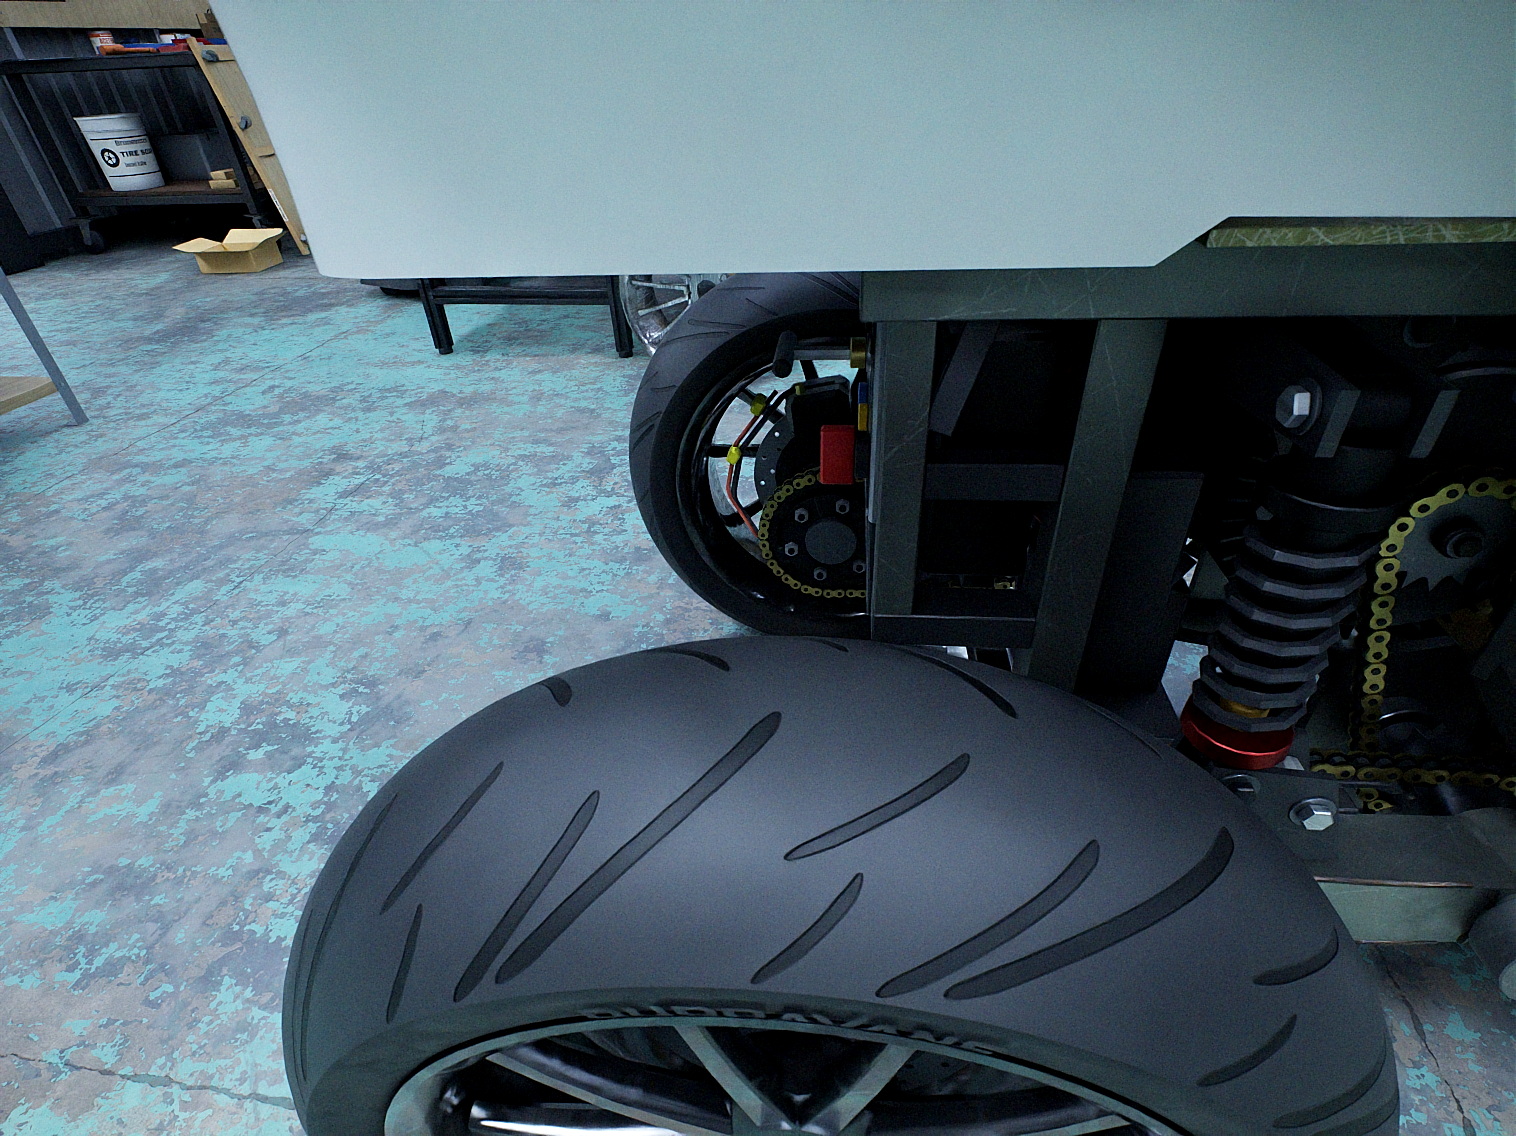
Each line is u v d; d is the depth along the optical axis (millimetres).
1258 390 405
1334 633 412
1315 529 370
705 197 339
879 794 288
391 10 295
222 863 1020
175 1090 795
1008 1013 269
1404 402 345
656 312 2451
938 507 582
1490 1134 716
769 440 1137
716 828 286
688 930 277
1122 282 381
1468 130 293
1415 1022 798
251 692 1297
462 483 1901
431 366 2636
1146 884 289
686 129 320
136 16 4738
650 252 357
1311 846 503
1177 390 665
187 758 1178
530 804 313
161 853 1037
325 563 1623
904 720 311
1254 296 379
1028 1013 270
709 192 337
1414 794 576
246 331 3083
